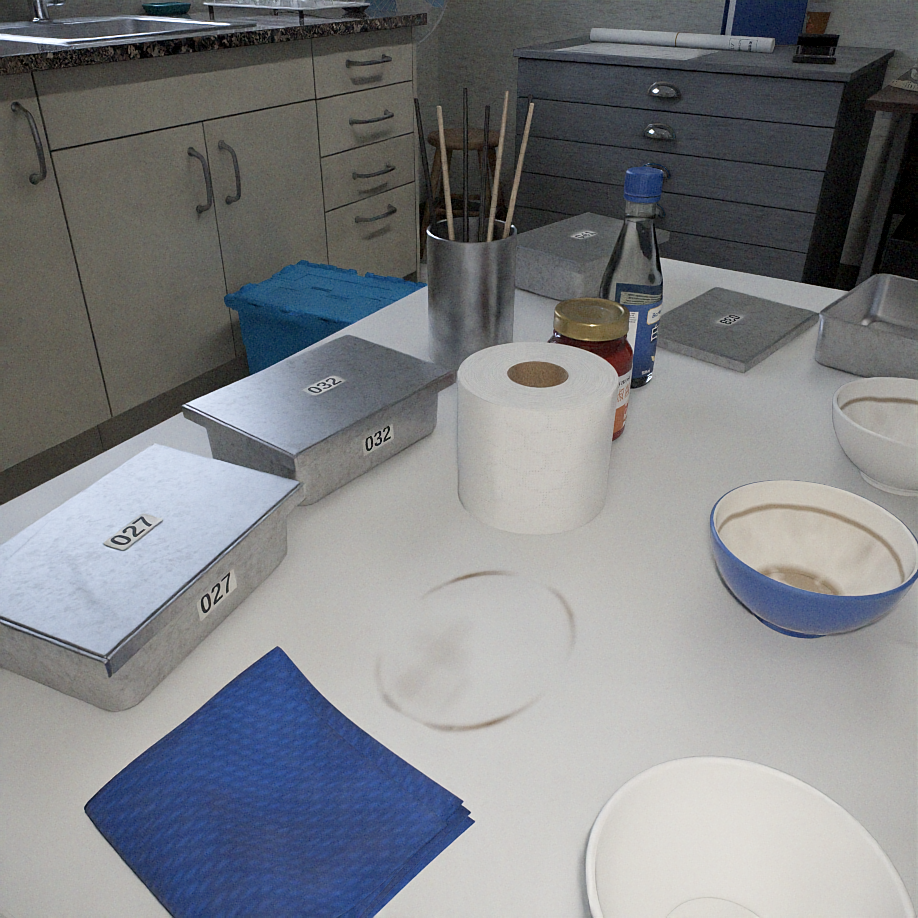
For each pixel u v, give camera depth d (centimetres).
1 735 44.4
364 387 66.8
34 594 45.5
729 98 239.9
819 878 34.7
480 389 57.1
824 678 48.1
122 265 185.5
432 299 80.8
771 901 35.5
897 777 42.4
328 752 42.8
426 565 56.7
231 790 39.5
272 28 197.8
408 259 277.3
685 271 107.7
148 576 46.8
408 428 68.3
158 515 51.8
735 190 250.0
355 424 61.9
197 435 71.4
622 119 258.4
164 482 54.9
